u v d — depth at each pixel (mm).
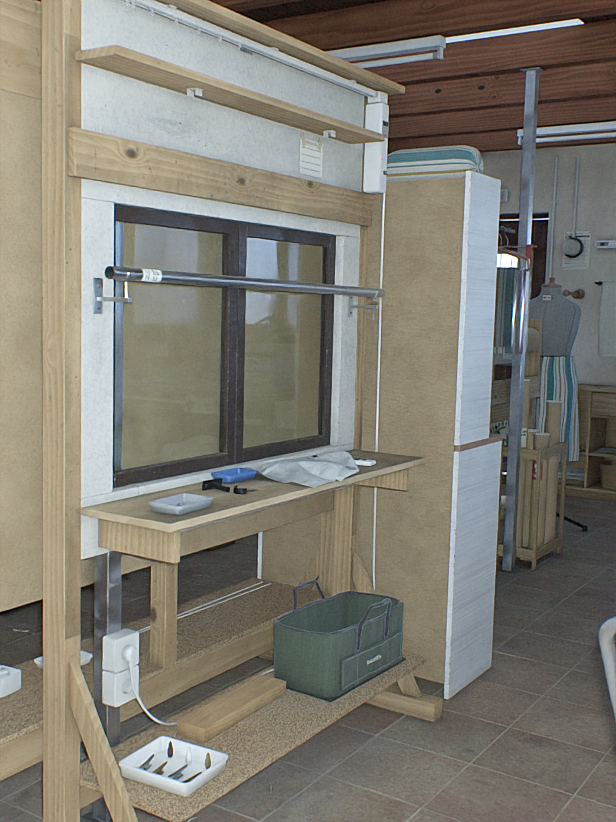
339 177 2962
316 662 2720
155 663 2691
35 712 2362
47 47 2045
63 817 2196
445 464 3199
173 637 2694
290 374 3076
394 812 2519
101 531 2204
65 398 2098
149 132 2253
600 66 5131
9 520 2178
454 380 3160
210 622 3059
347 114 2972
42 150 2076
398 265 3240
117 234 2301
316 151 2840
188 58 2346
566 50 4509
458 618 3272
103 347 2184
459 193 3103
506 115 6172
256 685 2709
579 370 7232
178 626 3014
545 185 7271
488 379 3328
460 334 3134
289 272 3027
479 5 3971
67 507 2128
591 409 6744
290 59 2568
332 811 2516
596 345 7150
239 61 2511
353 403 3141
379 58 5039
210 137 2438
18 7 2092
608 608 4309
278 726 2538
